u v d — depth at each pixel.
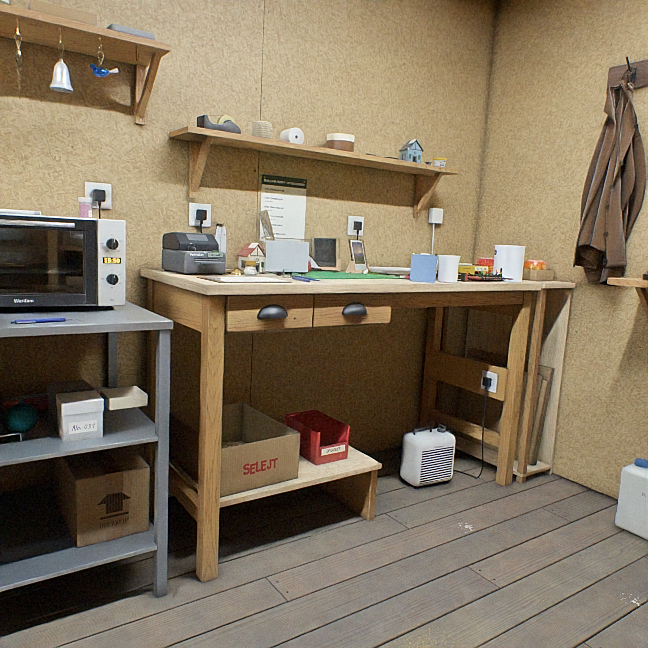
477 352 2.963
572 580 1.821
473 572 1.834
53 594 1.615
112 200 1.936
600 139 2.279
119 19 1.864
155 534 1.607
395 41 2.507
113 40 1.668
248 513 2.141
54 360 1.907
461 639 1.521
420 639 1.513
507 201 2.814
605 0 2.374
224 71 2.090
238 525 2.049
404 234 2.705
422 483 2.415
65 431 1.474
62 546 1.571
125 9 1.870
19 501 1.810
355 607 1.629
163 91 1.978
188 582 1.704
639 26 2.266
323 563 1.840
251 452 1.797
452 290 2.085
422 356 2.896
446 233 2.863
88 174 1.881
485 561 1.903
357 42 2.396
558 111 2.569
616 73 2.328
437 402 2.950
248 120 2.172
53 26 1.576
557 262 2.602
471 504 2.314
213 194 2.137
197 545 1.723
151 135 1.977
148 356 2.047
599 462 2.474
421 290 1.996
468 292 2.187
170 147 2.020
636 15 2.274
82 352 1.954
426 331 2.886
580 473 2.549
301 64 2.264
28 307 1.621
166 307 1.893
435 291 2.036
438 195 2.792
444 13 2.642
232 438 2.211
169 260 1.891
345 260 2.531
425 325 2.875
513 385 2.441
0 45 1.692
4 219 1.441
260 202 2.252
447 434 2.477
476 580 1.791
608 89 2.227
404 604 1.653
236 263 2.232
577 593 1.752
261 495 1.814
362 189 2.525
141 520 1.658
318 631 1.521
